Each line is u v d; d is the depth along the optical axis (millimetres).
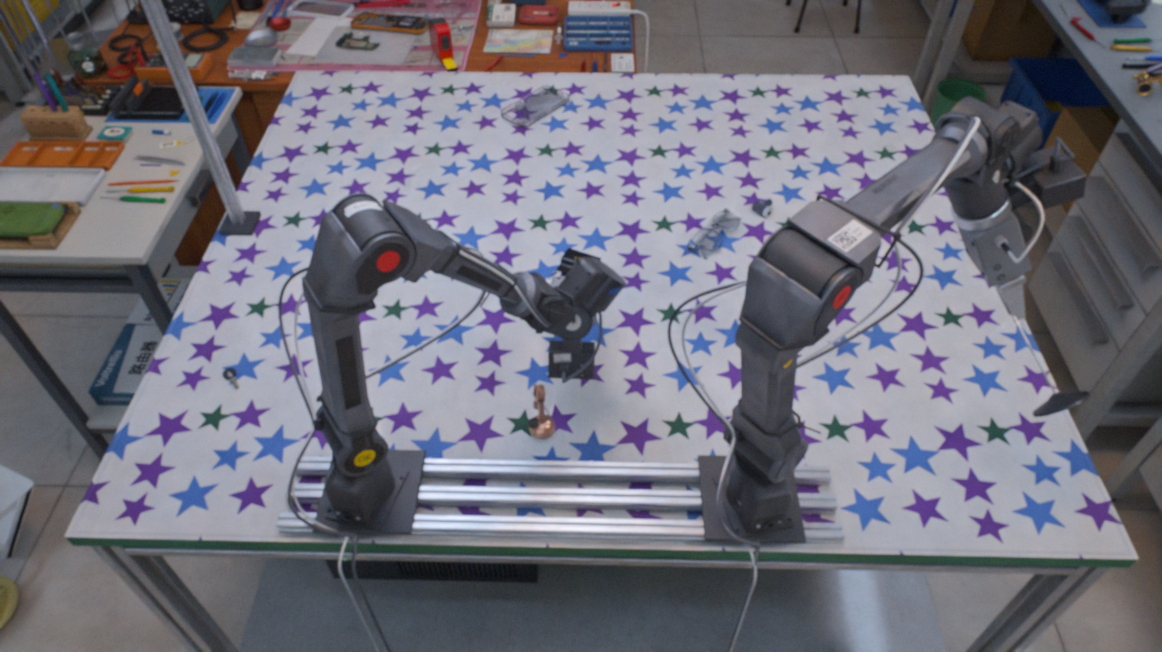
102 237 1606
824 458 1137
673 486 1108
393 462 1106
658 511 1082
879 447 1149
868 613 1612
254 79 2006
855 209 758
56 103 1897
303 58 2069
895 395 1212
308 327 1313
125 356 2096
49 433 2207
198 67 1984
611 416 1189
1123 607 1858
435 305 1345
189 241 2428
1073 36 2064
